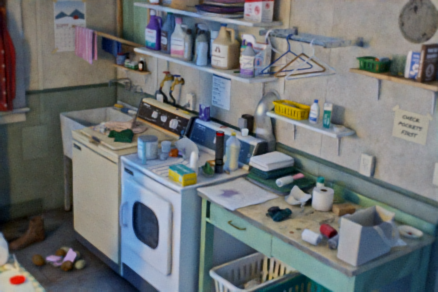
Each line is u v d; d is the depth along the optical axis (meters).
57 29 5.027
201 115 4.344
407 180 3.237
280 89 3.871
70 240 4.871
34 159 5.190
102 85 5.410
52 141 5.252
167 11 4.532
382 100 3.286
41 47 4.978
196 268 3.803
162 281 3.886
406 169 3.232
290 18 3.723
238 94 4.206
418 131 3.140
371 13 3.261
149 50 4.628
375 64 3.131
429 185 3.139
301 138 3.796
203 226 3.667
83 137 4.439
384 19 3.204
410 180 3.223
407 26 3.087
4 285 2.546
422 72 2.919
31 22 4.881
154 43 4.626
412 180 3.213
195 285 3.834
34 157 5.179
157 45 4.625
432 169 3.111
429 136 3.097
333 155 3.612
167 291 3.856
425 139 3.115
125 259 4.236
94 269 4.455
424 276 3.192
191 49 4.268
